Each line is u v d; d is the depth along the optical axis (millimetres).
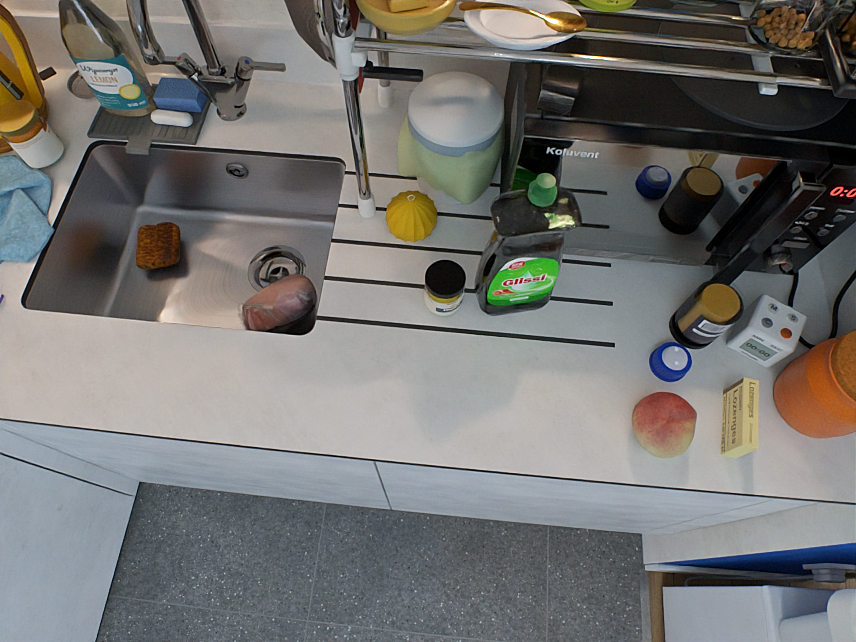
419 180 927
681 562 1361
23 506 1034
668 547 1390
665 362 793
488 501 1147
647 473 756
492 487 990
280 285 961
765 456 766
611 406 795
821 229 758
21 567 1039
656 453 728
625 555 1545
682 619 1357
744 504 924
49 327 838
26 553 1050
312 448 767
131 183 1098
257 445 768
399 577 1518
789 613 1014
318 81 1044
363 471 968
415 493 1143
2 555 987
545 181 622
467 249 901
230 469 1102
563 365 820
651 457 765
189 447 931
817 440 776
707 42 613
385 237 909
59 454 1129
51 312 848
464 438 774
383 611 1483
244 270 1108
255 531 1563
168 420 781
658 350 804
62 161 970
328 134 998
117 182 1080
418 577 1518
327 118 1014
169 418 782
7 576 1003
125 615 1469
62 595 1170
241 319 1040
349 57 640
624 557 1543
